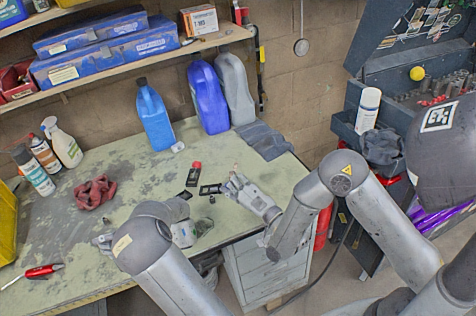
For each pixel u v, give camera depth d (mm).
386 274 1545
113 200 976
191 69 1121
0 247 778
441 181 180
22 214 984
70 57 767
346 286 1535
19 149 926
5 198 960
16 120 1066
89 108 1163
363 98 909
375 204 496
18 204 1032
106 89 1143
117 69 837
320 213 1104
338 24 1357
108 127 1251
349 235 1465
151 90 1112
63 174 1139
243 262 1006
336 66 1518
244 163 1031
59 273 769
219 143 1150
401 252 506
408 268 509
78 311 1129
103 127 1243
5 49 898
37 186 1004
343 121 1133
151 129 1083
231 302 1564
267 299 1320
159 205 505
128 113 1245
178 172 1044
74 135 1209
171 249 416
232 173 934
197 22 947
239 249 940
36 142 1034
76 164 1162
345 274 1590
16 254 840
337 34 1391
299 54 833
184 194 950
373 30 890
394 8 776
